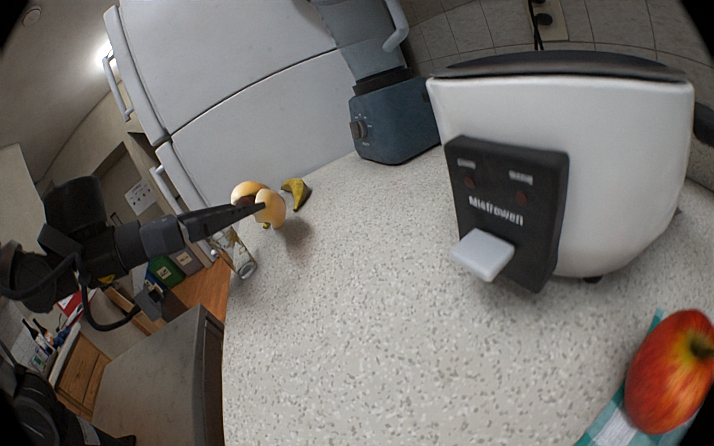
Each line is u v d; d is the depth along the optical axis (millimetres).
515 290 153
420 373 136
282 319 226
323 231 339
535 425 74
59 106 730
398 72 374
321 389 150
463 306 165
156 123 423
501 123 96
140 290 175
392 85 380
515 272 123
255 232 434
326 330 197
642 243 66
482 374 117
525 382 98
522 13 233
